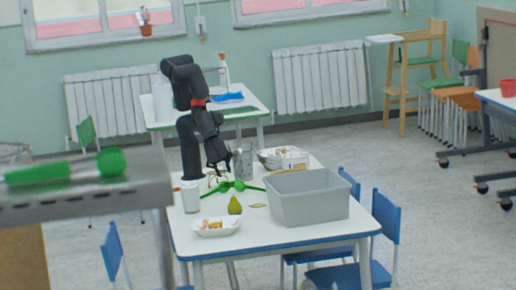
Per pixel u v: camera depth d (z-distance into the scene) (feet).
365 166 28.538
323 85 33.798
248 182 18.308
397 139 31.427
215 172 18.311
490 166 27.069
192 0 33.329
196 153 18.896
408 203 24.525
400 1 33.982
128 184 7.155
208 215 16.479
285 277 20.364
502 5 28.193
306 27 33.888
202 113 17.864
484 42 26.796
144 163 7.724
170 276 8.365
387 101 32.984
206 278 20.798
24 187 7.360
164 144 33.842
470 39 31.123
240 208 16.222
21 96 33.115
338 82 33.842
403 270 20.023
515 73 25.099
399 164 28.345
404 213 23.759
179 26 33.863
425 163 28.142
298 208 15.279
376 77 34.400
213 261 14.822
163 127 24.521
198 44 33.552
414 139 31.178
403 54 31.376
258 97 34.028
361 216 15.529
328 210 15.368
